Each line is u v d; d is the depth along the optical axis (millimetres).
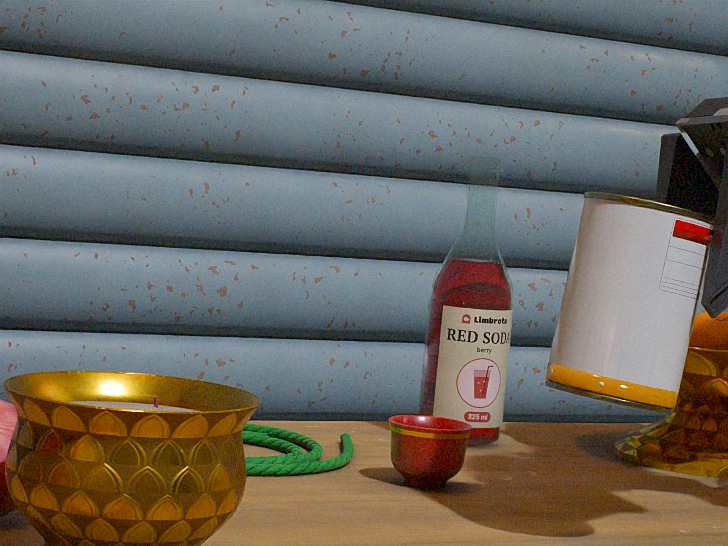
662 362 909
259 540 886
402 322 1561
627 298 904
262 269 1490
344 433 1213
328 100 1504
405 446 1063
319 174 1517
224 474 764
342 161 1520
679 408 1260
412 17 1544
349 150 1517
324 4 1501
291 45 1478
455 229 1576
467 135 1572
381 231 1540
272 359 1503
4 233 1388
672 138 978
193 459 750
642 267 904
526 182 1620
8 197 1373
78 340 1422
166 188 1438
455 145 1566
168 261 1448
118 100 1409
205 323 1471
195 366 1467
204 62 1450
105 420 734
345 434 1208
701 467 1214
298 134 1490
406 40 1532
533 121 1610
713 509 1088
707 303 912
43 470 746
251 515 945
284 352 1510
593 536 971
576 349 915
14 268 1383
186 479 747
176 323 1459
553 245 1631
